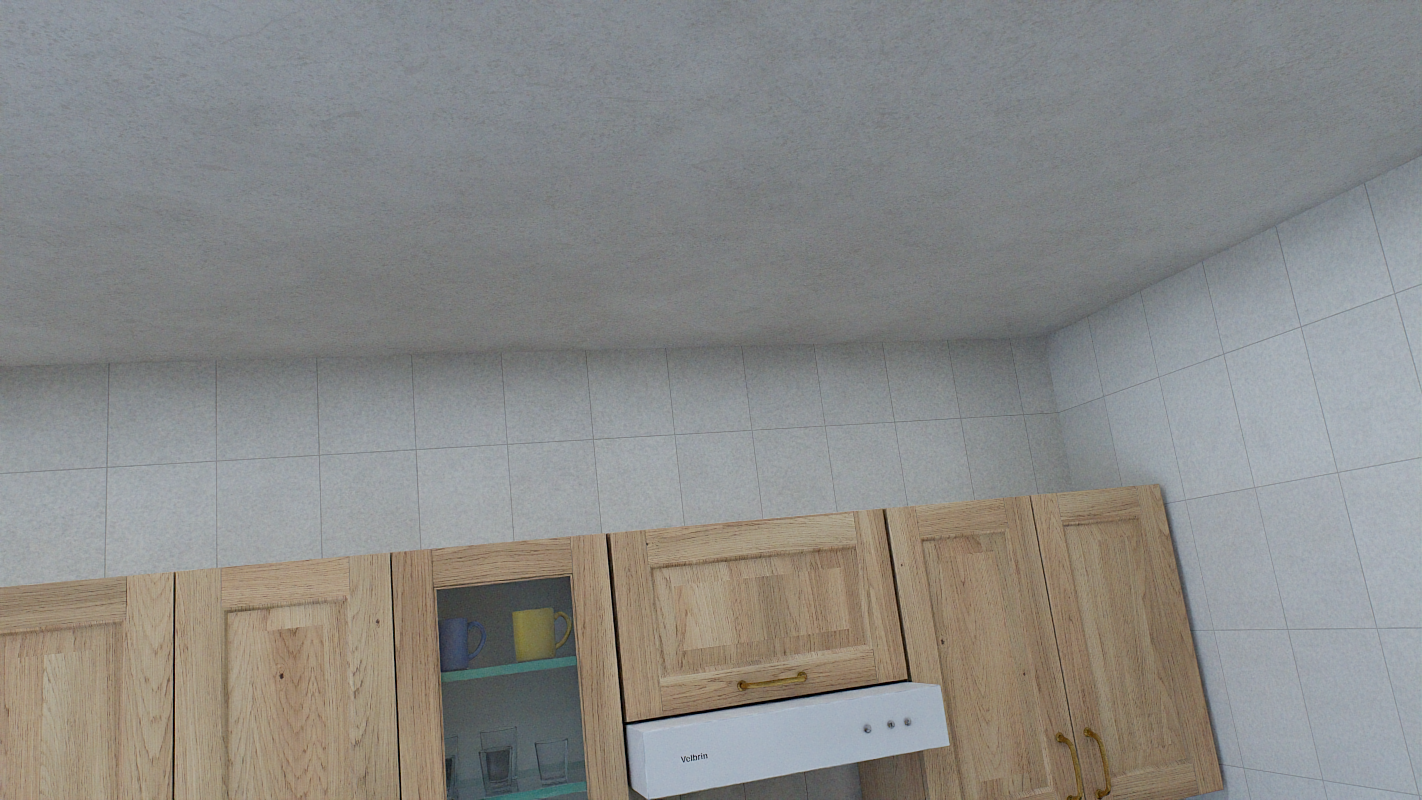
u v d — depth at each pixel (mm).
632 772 1760
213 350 1978
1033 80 1272
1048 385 2675
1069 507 2196
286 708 1631
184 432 1994
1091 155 1529
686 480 2295
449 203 1432
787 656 1921
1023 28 1146
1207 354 2160
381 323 1933
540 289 1845
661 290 1932
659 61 1126
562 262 1720
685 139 1321
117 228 1387
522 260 1688
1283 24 1206
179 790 1557
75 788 1517
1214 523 2162
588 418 2259
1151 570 2225
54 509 1892
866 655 1965
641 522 2238
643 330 2192
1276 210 1886
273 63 1044
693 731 1697
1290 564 1980
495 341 2143
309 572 1691
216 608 1634
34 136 1130
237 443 2019
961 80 1250
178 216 1372
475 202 1439
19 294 1580
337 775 1634
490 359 2222
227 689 1617
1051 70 1251
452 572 1762
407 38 1028
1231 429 2106
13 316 1671
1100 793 2036
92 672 1560
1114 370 2446
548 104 1191
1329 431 1883
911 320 2372
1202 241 2024
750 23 1073
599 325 2116
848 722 1785
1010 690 2045
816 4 1052
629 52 1101
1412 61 1342
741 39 1101
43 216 1326
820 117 1304
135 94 1071
